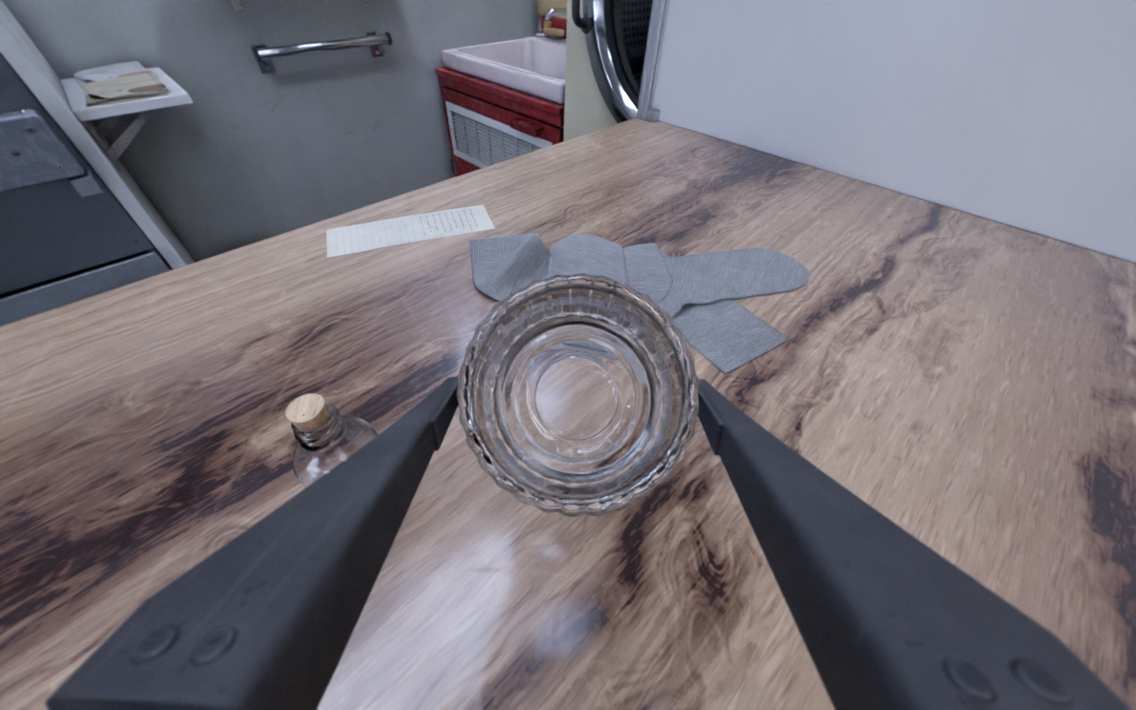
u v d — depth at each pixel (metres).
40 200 0.811
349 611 0.069
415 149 1.692
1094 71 0.403
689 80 0.691
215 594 0.059
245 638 0.053
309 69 1.315
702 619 0.207
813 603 0.064
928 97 0.495
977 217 0.511
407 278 0.408
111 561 0.223
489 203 0.524
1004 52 0.438
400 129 1.608
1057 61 0.416
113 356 0.329
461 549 0.229
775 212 0.515
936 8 0.457
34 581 0.215
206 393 0.304
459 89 1.501
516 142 1.412
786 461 0.087
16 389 0.305
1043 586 0.219
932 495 0.254
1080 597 0.215
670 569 0.223
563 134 1.259
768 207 0.524
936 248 0.458
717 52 0.640
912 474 0.264
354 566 0.070
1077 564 0.227
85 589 0.213
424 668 0.192
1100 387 0.317
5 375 0.314
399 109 1.567
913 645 0.051
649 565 0.224
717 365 0.327
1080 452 0.277
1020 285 0.411
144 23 1.038
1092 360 0.338
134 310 0.369
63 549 0.227
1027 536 0.237
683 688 0.188
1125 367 0.333
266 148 1.346
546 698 0.185
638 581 0.218
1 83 0.712
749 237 0.471
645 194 0.547
